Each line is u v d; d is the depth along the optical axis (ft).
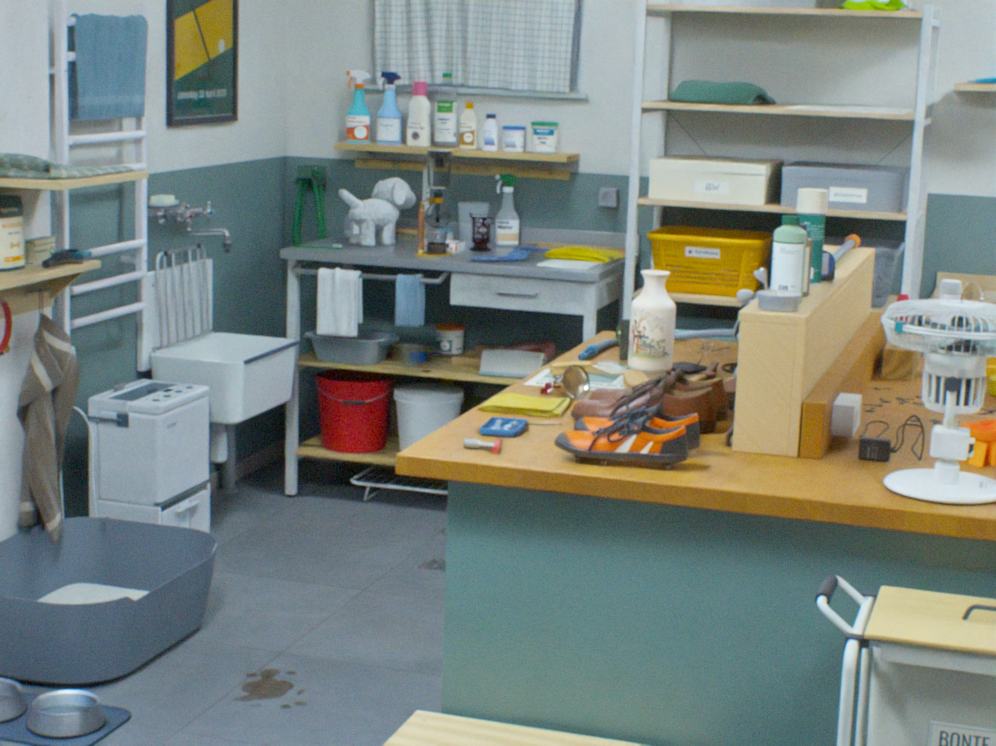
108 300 18.545
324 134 22.267
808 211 12.244
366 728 14.276
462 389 21.029
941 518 9.932
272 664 15.629
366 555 18.954
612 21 20.944
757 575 10.442
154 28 18.965
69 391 16.477
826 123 20.401
